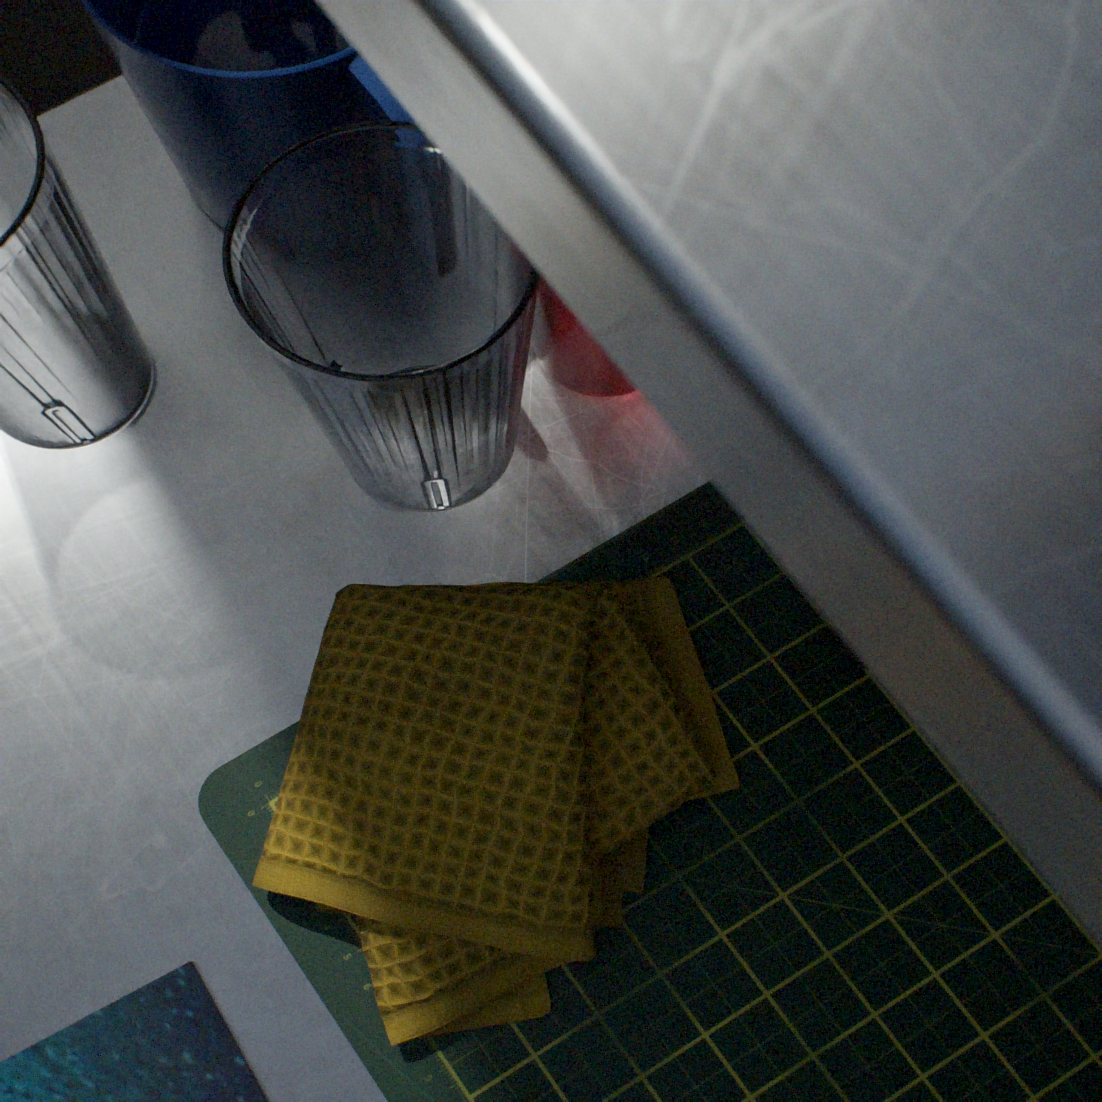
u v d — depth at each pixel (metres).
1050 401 0.097
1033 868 0.494
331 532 0.536
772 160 0.103
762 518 0.114
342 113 0.476
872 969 0.485
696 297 0.100
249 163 0.499
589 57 0.106
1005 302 0.099
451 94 0.116
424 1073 0.476
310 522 0.537
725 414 0.106
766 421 0.100
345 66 0.452
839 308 0.099
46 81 1.219
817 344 0.099
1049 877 0.108
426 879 0.455
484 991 0.472
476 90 0.110
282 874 0.473
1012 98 0.104
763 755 0.507
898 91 0.105
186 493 0.541
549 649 0.465
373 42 0.126
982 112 0.104
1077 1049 0.477
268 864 0.476
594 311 0.118
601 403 0.551
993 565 0.094
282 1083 0.478
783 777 0.504
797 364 0.098
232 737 0.513
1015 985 0.483
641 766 0.480
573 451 0.545
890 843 0.497
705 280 0.100
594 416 0.549
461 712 0.466
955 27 0.106
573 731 0.462
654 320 0.107
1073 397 0.097
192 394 0.553
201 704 0.517
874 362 0.098
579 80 0.105
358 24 0.127
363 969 0.486
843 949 0.487
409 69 0.122
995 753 0.101
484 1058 0.477
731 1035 0.479
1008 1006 0.481
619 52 0.106
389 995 0.468
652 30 0.106
